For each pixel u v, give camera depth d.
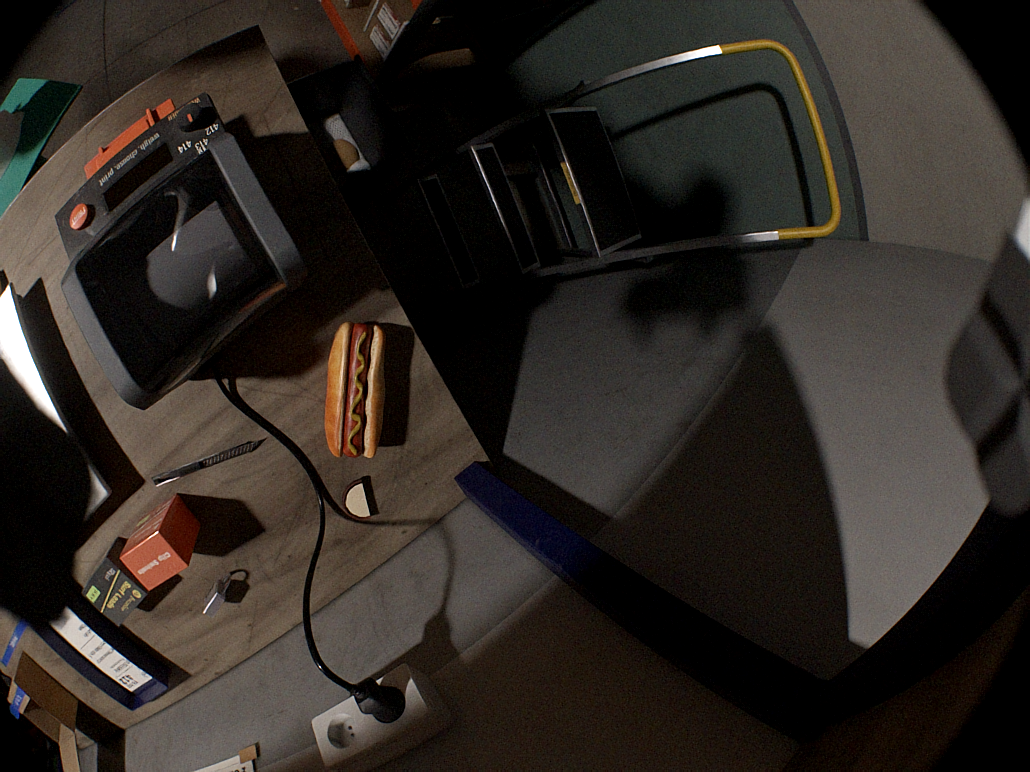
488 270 1.453
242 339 0.330
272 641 0.392
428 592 0.396
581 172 0.763
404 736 0.214
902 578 0.132
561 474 0.478
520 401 0.689
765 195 0.752
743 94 0.590
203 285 0.225
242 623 0.365
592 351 0.729
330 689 0.305
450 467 0.494
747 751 0.119
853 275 0.483
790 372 0.407
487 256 1.438
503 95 1.237
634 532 0.350
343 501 0.410
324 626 0.398
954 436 0.159
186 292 0.216
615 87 0.879
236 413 0.339
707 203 0.935
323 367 0.384
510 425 0.635
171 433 0.299
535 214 1.512
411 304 1.320
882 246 0.492
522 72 1.081
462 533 0.462
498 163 0.892
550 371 0.737
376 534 0.454
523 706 0.237
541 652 0.280
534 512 0.382
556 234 1.590
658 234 1.174
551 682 0.249
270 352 0.349
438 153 1.233
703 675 0.169
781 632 0.184
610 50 0.778
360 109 0.762
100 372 0.238
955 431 0.160
